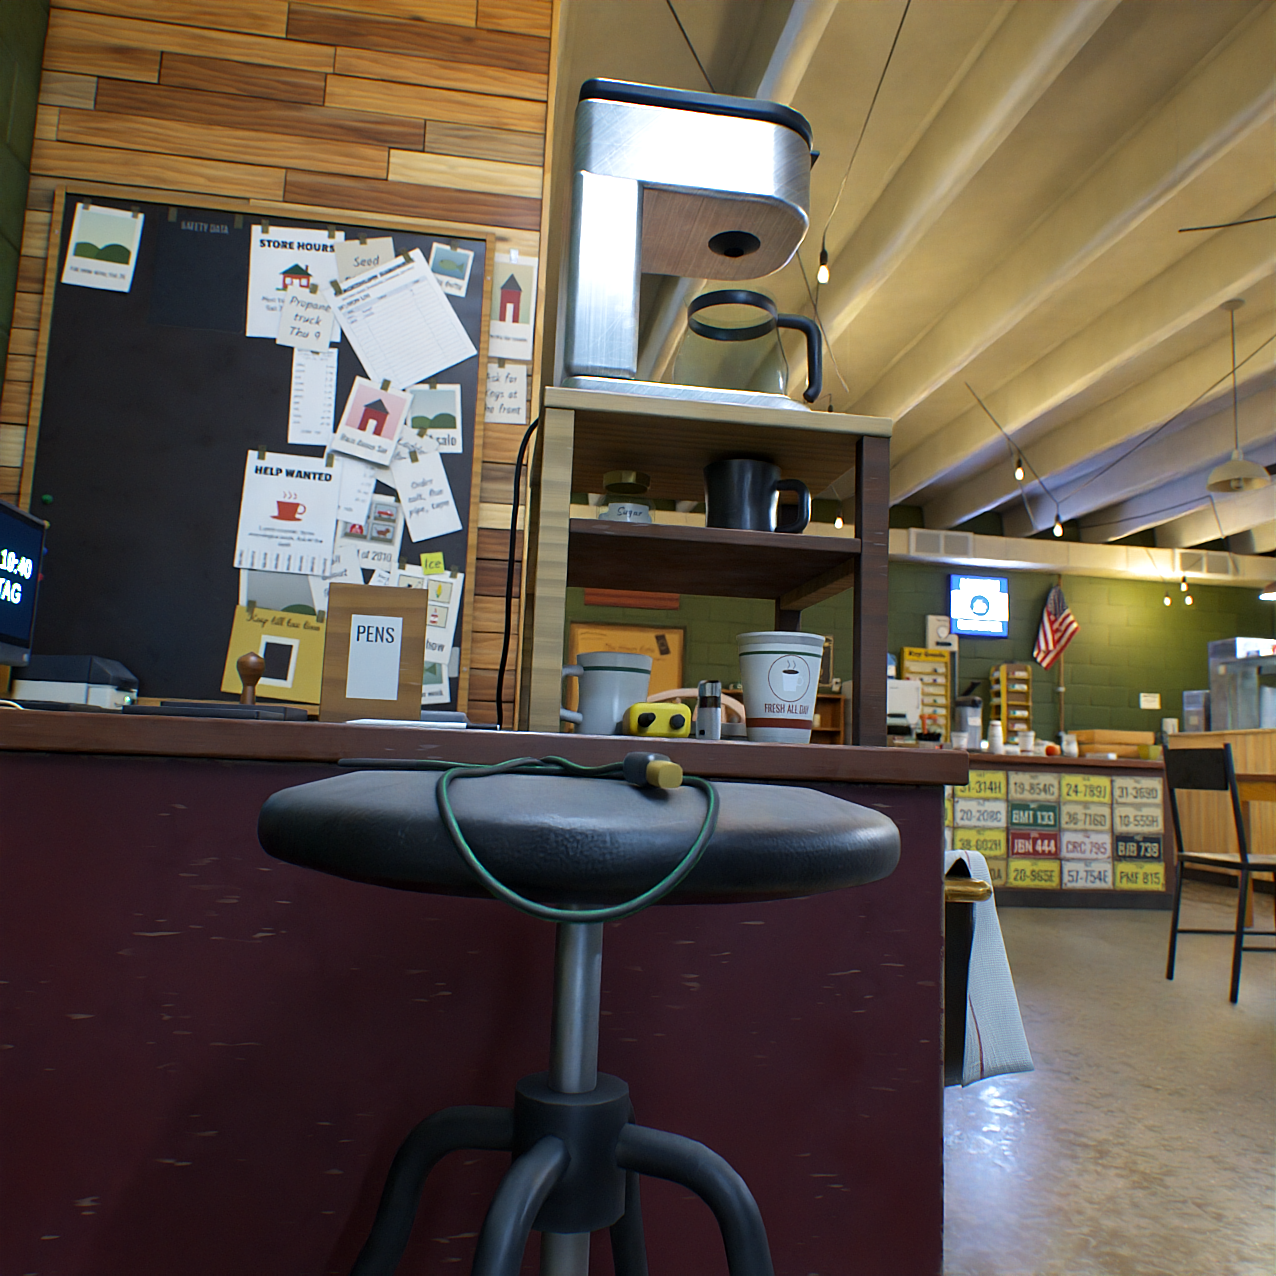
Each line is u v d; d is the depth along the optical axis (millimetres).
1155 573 9934
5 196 2313
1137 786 5717
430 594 2426
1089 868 5618
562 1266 509
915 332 6070
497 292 2555
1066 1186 1765
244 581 2368
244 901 774
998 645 9960
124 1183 740
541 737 807
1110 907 5613
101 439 2358
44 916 752
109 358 2382
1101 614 10165
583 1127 502
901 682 9087
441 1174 773
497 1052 789
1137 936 4654
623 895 395
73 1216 733
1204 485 8456
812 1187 813
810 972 833
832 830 433
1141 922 5123
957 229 4905
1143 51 3660
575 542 975
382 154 2554
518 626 2475
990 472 8664
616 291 1024
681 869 380
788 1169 812
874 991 839
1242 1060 2621
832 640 9704
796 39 3251
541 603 923
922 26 3581
